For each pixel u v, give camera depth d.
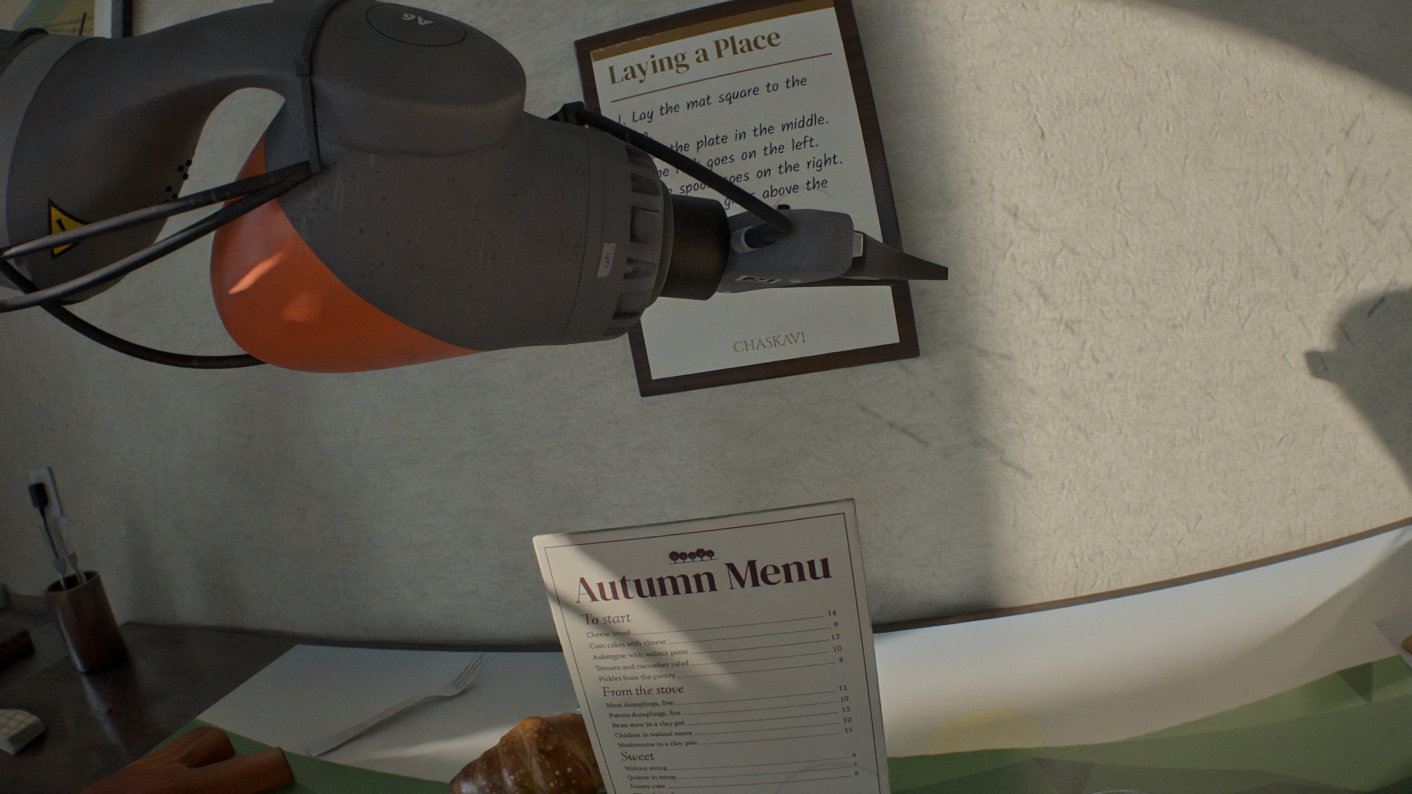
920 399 0.684
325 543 0.863
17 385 1.001
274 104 0.779
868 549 0.718
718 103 0.663
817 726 0.378
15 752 0.556
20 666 0.849
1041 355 0.653
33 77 0.256
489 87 0.297
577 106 0.371
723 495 0.740
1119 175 0.610
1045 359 0.653
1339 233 0.563
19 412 1.011
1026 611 0.661
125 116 0.262
